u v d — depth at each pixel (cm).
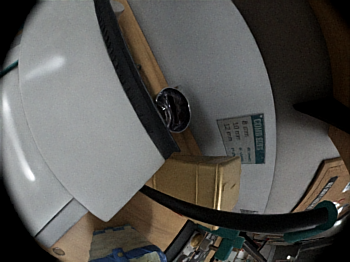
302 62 12.1
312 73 11.4
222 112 30.2
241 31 16.1
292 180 26.1
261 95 21.5
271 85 19.9
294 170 24.3
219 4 14.0
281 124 22.5
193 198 16.0
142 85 14.4
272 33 13.2
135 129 13.8
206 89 29.2
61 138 6.1
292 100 17.9
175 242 23.3
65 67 6.3
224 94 27.0
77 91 8.0
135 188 11.9
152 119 16.6
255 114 24.7
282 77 17.2
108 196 8.9
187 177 17.9
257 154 29.8
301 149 20.5
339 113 5.8
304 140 19.0
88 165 8.1
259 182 35.0
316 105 12.1
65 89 6.7
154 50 30.5
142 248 8.6
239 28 15.9
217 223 6.5
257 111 24.0
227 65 22.5
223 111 29.8
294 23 8.2
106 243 7.2
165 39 26.4
